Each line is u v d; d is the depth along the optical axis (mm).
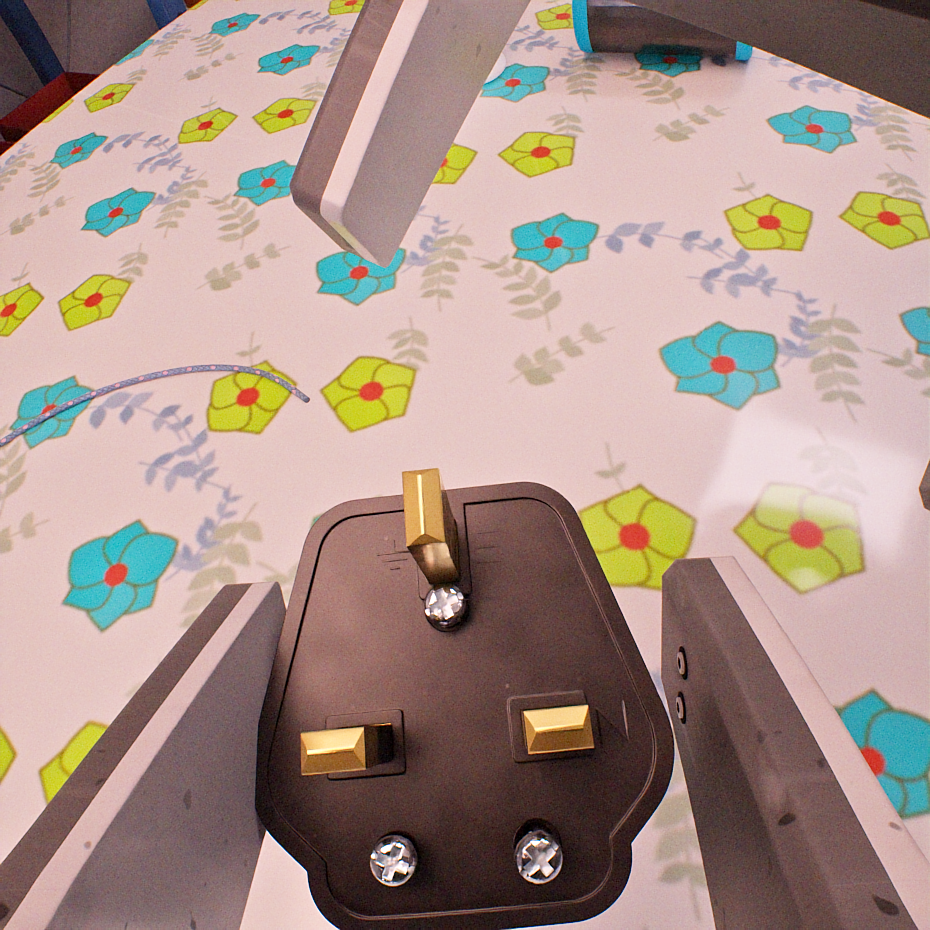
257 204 439
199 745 72
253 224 428
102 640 283
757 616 76
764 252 349
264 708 87
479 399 324
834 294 326
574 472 294
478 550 93
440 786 84
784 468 280
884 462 274
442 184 421
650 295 344
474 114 459
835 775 53
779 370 307
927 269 327
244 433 334
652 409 306
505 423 314
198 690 73
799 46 107
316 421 332
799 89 426
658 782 82
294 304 381
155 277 413
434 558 78
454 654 89
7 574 309
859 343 308
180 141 501
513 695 86
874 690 228
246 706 84
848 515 264
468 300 362
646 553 269
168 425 345
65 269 435
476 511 95
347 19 576
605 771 83
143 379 363
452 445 311
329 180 86
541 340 339
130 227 448
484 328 349
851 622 242
